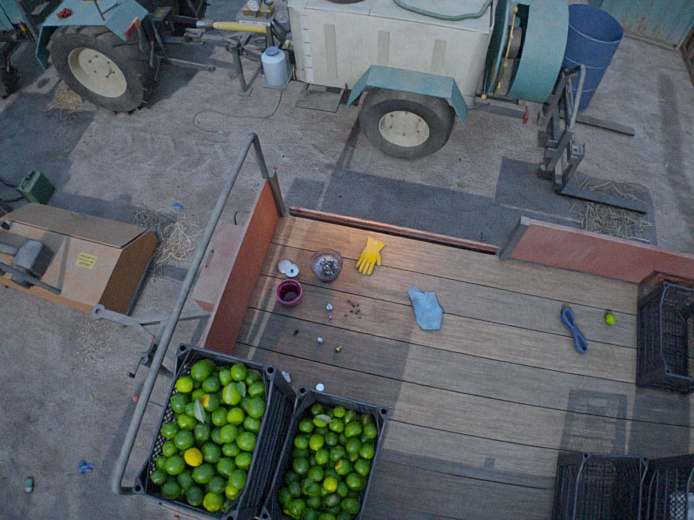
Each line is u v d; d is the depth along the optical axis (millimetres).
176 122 4170
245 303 2470
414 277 2587
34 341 3148
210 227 1844
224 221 3630
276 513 1628
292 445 1831
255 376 1543
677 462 1616
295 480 1731
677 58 4656
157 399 2958
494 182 3762
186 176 3855
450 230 3549
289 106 4219
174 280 3389
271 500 1616
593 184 3747
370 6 3014
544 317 2450
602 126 4022
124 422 2877
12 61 4870
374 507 2015
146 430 2854
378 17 2948
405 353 2379
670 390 2181
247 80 4418
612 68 4504
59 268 2969
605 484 2000
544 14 2935
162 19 3858
